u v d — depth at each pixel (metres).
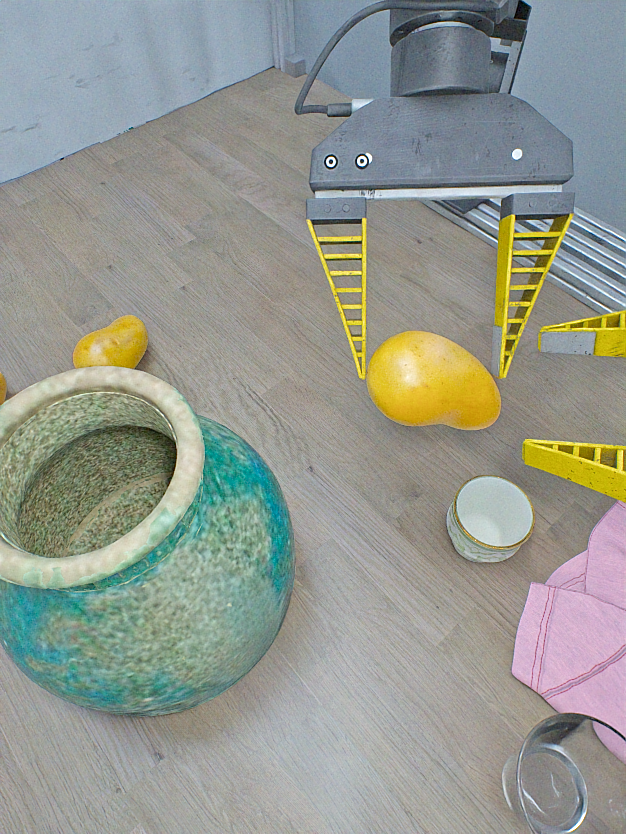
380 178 0.320
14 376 0.643
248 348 0.661
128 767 0.431
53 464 0.444
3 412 0.332
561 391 0.621
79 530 0.517
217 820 0.412
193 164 0.868
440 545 0.525
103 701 0.353
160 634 0.336
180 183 0.841
